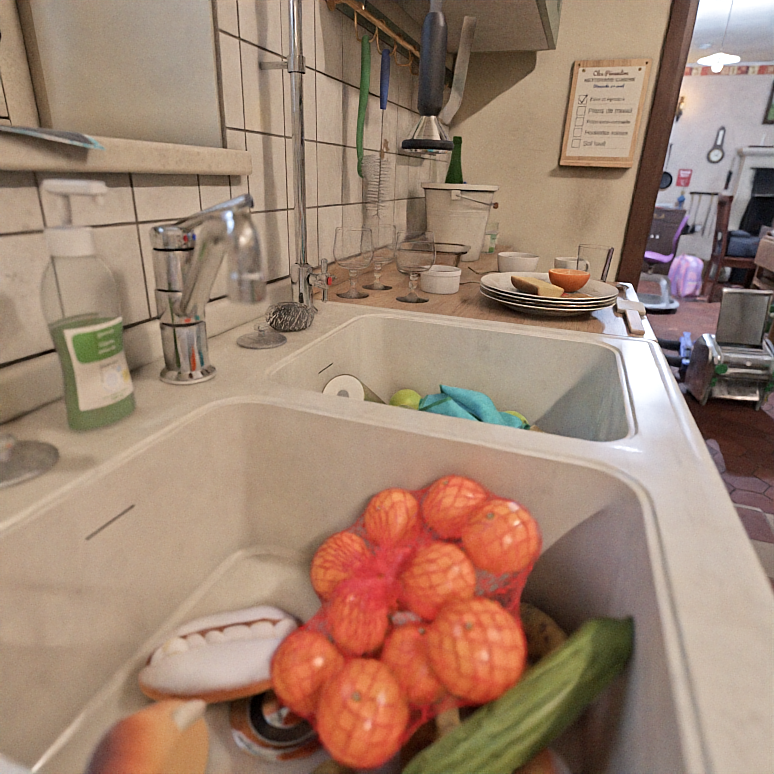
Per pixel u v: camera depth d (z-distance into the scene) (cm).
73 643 38.8
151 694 39.9
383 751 31.5
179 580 49.3
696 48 560.8
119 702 41.2
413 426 49.2
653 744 25.6
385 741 31.6
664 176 674.2
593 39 157.3
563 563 47.0
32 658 35.8
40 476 38.8
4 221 44.7
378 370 90.2
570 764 38.0
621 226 172.0
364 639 38.2
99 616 40.8
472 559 37.1
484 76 170.5
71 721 39.1
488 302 98.8
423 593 37.4
